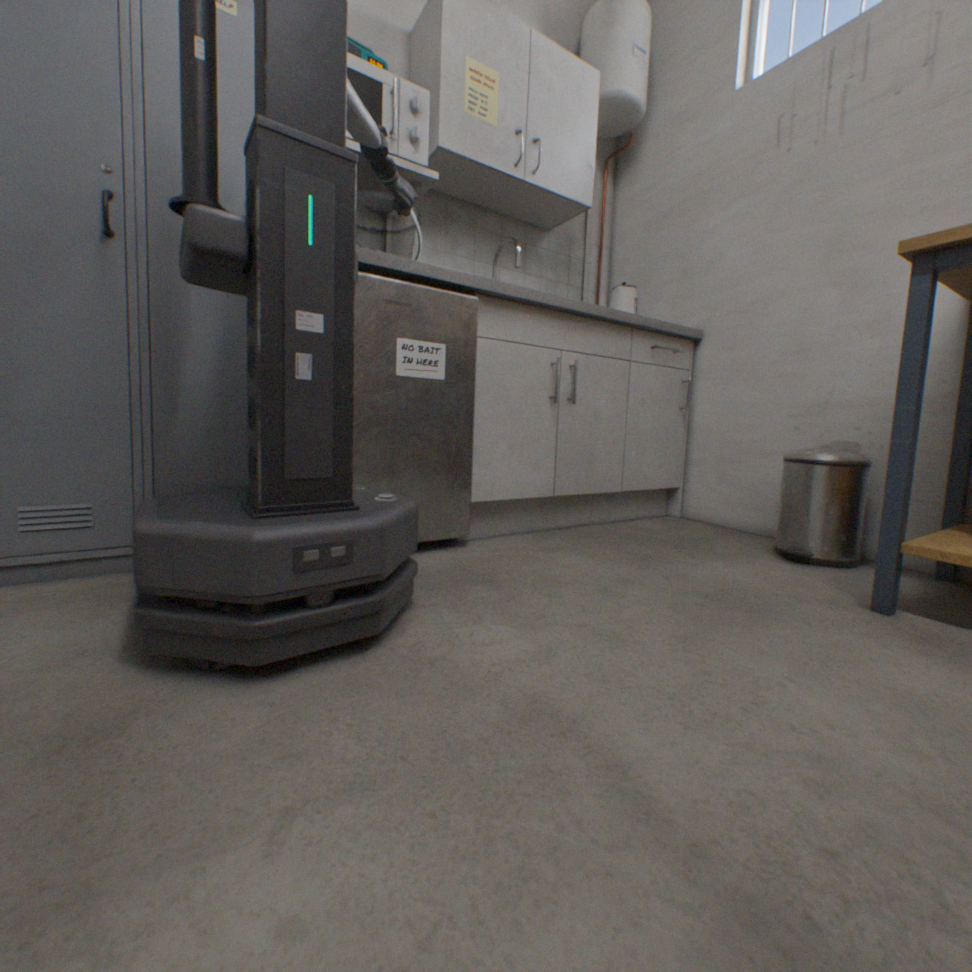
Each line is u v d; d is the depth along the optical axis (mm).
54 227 1035
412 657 814
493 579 1234
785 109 1802
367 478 1315
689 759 590
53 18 1002
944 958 375
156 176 1123
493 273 2093
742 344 1959
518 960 362
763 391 1887
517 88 1816
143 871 419
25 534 1059
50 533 1082
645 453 2032
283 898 401
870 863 456
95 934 368
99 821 468
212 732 604
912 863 458
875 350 1569
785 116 1802
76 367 1078
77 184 1049
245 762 554
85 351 1084
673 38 2227
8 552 1047
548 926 387
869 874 445
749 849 466
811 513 1493
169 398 1181
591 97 2022
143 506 839
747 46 1985
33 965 346
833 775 572
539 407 1681
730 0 1983
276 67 735
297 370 782
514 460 1643
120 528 1153
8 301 1007
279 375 768
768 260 1864
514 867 437
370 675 752
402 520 901
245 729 612
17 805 483
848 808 522
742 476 1966
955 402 1402
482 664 800
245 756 564
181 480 1213
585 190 2055
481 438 1558
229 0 1167
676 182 2223
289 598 759
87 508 1114
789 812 514
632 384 1941
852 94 1615
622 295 2159
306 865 431
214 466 1251
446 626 942
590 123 2033
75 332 1071
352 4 1742
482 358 1529
